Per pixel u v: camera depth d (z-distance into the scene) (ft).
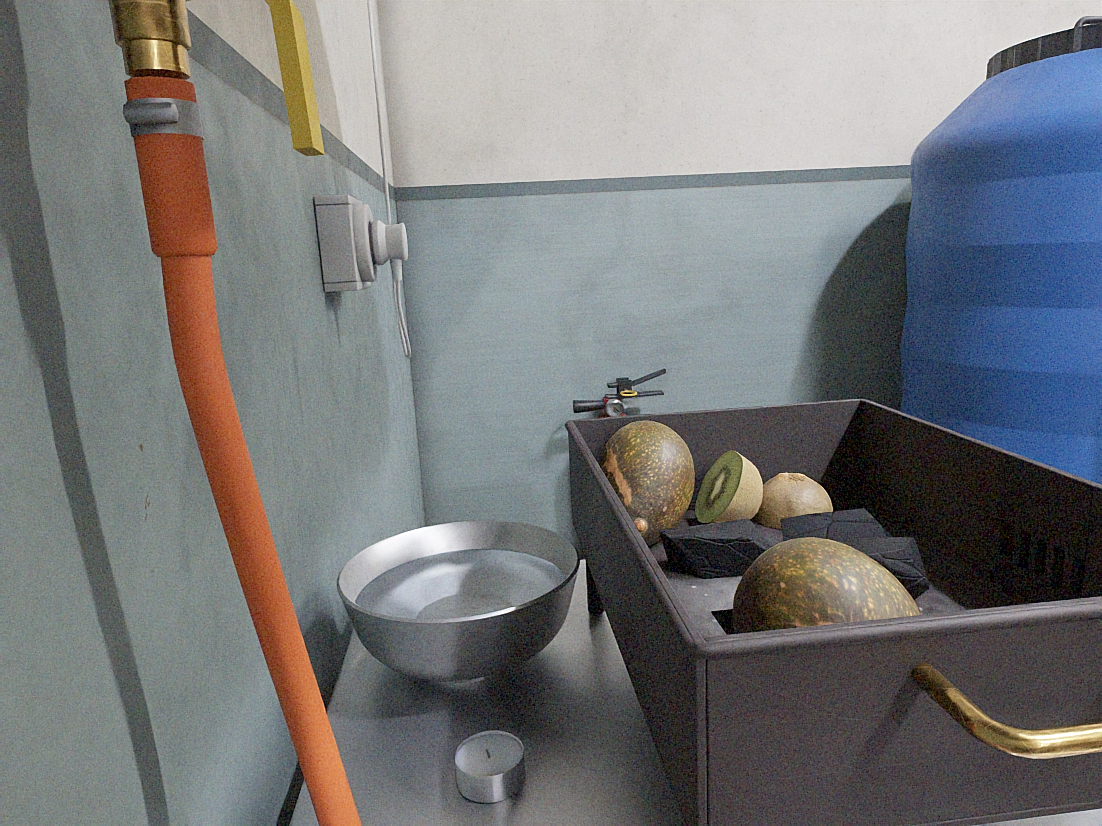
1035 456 3.553
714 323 4.865
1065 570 1.283
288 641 0.902
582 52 4.439
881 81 4.658
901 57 4.641
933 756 0.858
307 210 2.055
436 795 1.307
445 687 1.635
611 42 4.444
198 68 1.281
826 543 1.029
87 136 0.888
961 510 1.555
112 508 0.883
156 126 0.726
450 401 4.787
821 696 0.825
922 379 4.068
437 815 1.260
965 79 4.711
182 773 1.019
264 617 0.884
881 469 1.861
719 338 4.889
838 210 4.798
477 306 4.681
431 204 4.526
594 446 1.889
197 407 0.798
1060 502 1.283
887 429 1.819
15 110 0.749
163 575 1.005
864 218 4.826
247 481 0.838
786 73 4.588
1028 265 3.429
